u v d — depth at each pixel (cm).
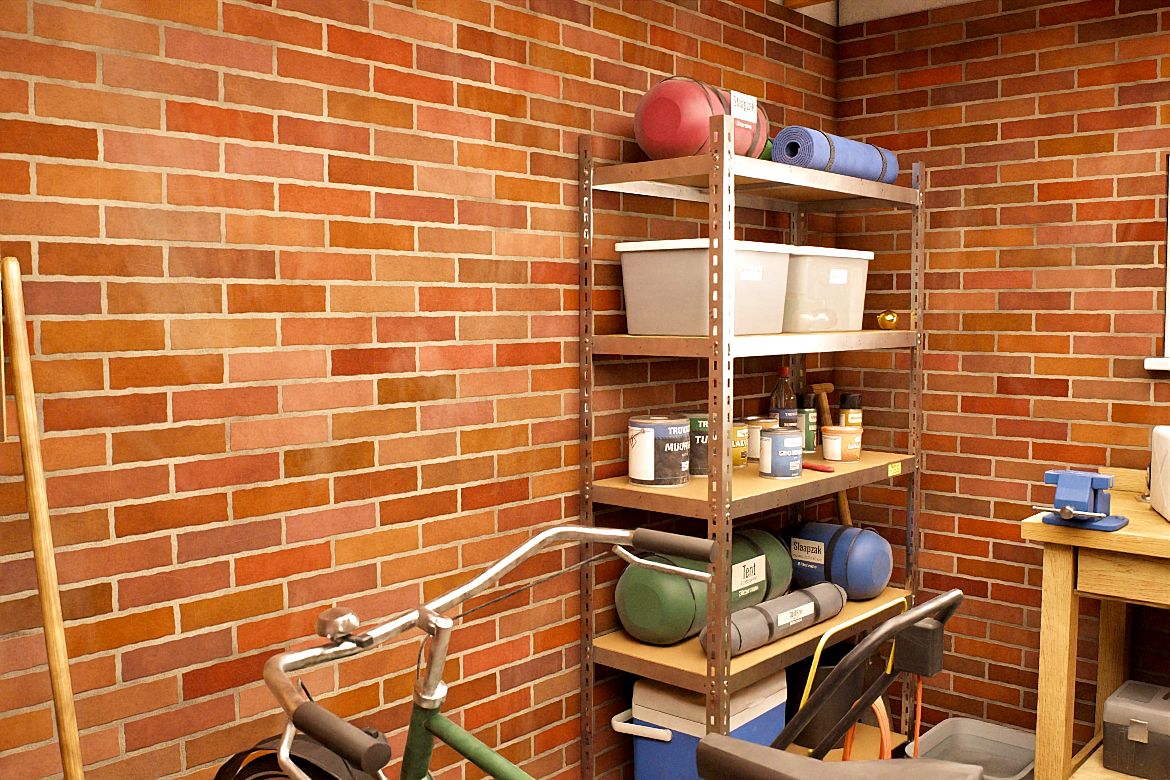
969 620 326.3
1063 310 302.8
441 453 229.8
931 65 325.2
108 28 172.7
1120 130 289.5
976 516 323.3
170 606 185.3
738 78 305.8
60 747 155.1
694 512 240.2
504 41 238.1
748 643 252.2
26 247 164.9
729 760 106.0
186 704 188.2
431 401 227.2
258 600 198.3
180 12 181.8
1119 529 240.8
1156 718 251.5
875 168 293.0
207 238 187.7
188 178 184.5
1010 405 314.6
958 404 325.4
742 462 285.9
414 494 224.8
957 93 320.2
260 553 198.2
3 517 164.0
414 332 223.0
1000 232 313.8
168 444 183.9
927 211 328.8
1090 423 299.3
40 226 166.3
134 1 175.6
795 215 330.8
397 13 216.0
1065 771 254.1
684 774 255.6
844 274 287.0
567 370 258.0
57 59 166.9
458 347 232.1
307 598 206.2
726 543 236.5
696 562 264.8
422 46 221.1
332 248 207.1
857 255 289.0
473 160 232.9
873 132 339.5
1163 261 284.1
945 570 330.8
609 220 266.9
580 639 265.7
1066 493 240.6
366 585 216.6
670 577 256.2
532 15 244.1
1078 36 295.4
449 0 225.8
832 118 346.0
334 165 206.6
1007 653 318.6
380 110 214.0
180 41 182.1
